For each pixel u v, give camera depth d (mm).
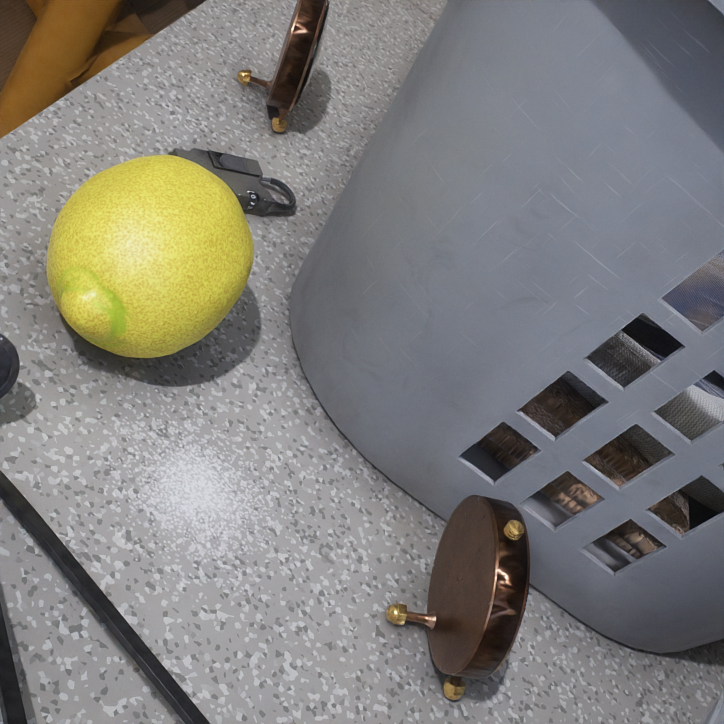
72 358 447
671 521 582
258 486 463
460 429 474
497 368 446
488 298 427
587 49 360
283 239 578
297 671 418
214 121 607
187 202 430
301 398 512
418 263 442
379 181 459
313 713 411
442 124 418
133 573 402
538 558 508
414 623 467
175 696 353
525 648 497
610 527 480
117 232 416
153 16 2415
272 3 728
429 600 471
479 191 409
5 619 364
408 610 470
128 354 441
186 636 399
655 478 454
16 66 1503
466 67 404
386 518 496
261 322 528
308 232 595
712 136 355
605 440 450
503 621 412
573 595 516
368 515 490
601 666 519
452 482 496
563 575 509
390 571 477
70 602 381
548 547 501
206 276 430
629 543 573
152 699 377
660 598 498
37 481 403
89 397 440
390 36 802
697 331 403
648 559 484
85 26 1436
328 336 498
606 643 531
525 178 394
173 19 2454
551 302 417
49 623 372
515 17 379
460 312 438
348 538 475
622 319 410
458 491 498
